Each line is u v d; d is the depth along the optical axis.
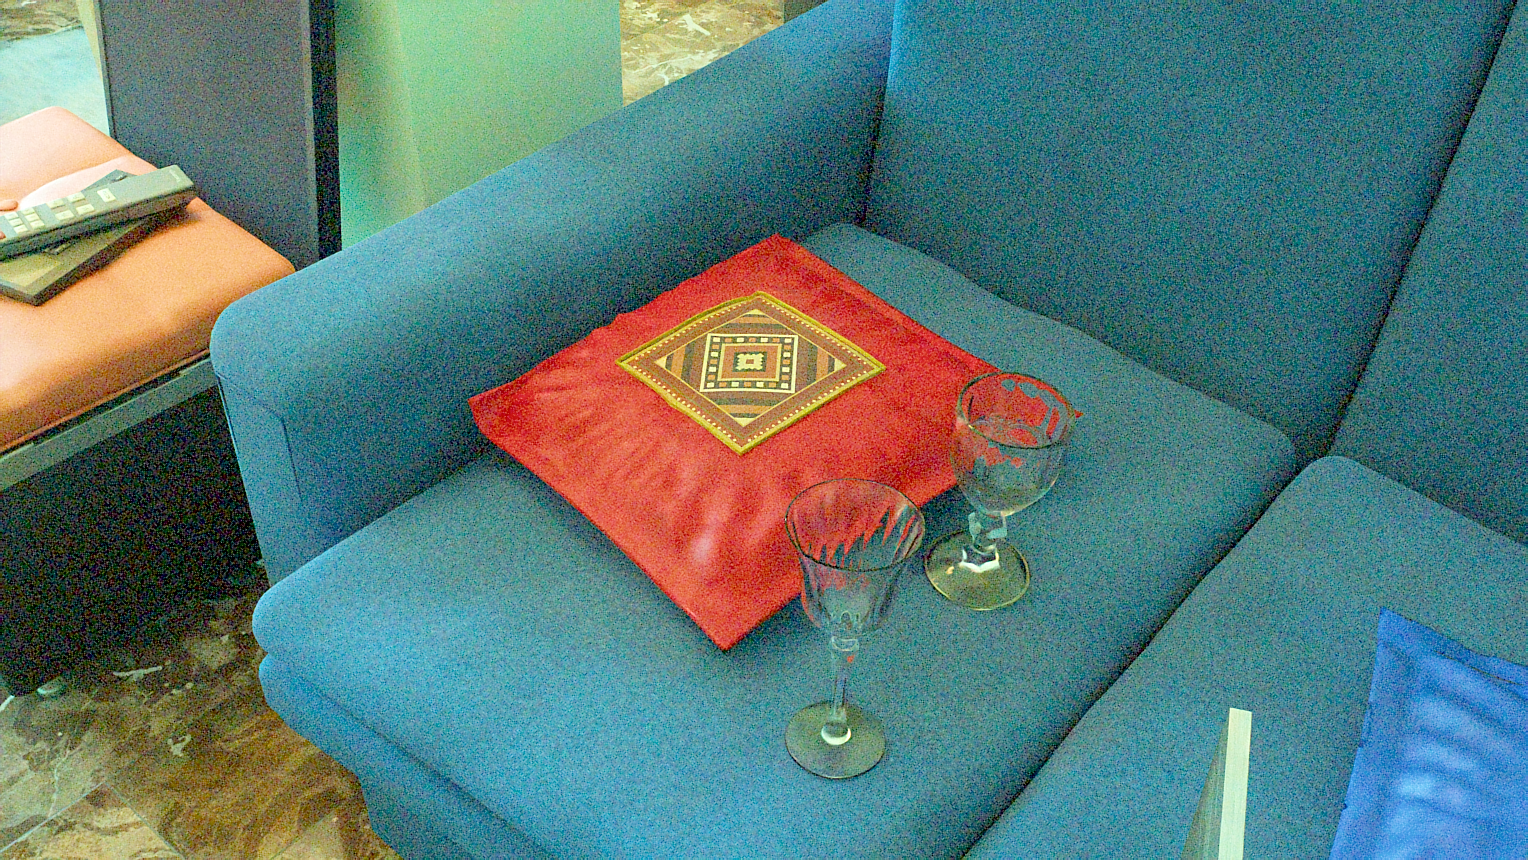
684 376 1.189
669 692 1.028
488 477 1.207
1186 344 1.374
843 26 1.556
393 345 1.148
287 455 1.164
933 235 1.505
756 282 1.305
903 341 1.238
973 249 1.479
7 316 1.388
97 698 1.558
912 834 0.949
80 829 1.434
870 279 1.426
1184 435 1.279
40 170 1.604
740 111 1.416
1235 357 1.341
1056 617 1.106
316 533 1.208
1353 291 1.247
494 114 1.577
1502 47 1.117
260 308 1.160
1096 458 1.247
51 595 1.457
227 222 1.532
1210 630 1.100
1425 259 1.205
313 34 1.409
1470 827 0.879
